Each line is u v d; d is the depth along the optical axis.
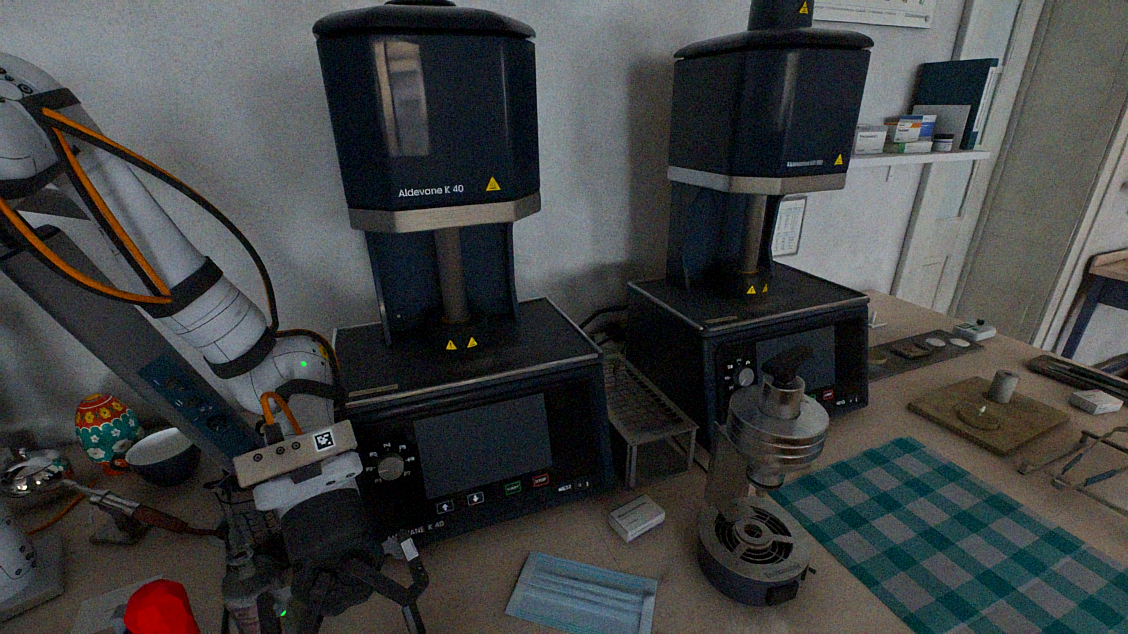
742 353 0.804
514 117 0.555
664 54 1.032
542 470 0.696
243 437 0.759
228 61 0.774
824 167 0.749
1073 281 2.015
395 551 0.470
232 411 0.738
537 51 0.939
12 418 0.849
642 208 1.155
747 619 0.565
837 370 0.885
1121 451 0.811
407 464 0.628
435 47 0.493
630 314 1.007
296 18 0.785
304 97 0.831
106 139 0.354
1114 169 1.821
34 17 0.672
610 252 1.169
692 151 0.834
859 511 0.710
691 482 0.778
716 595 0.595
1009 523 0.679
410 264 0.763
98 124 0.744
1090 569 0.605
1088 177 1.839
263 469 0.378
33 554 0.612
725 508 0.644
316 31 0.489
